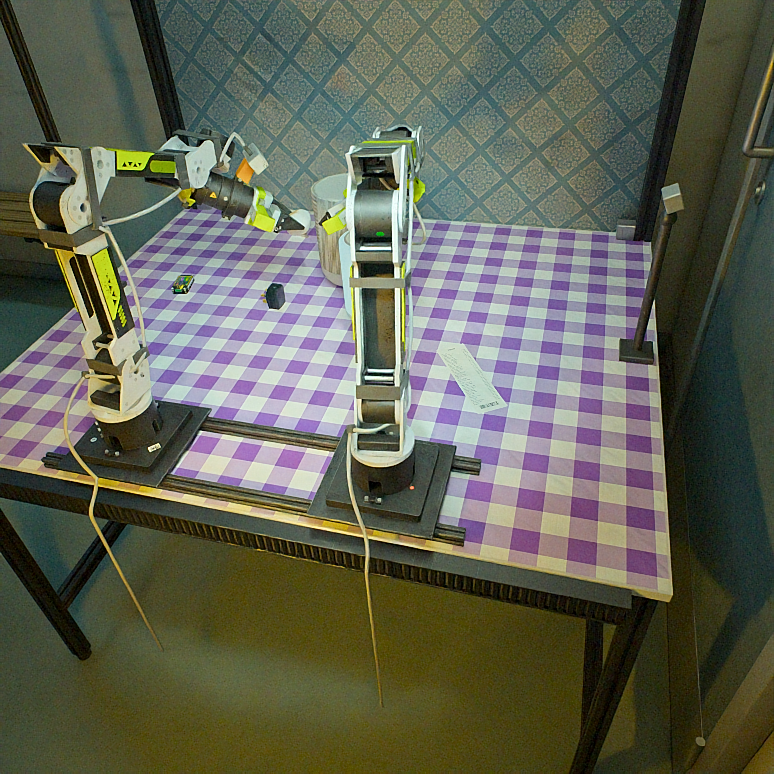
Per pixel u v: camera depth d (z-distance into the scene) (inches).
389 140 36.85
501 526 37.45
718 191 76.04
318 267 61.36
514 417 44.27
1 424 46.83
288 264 62.13
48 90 97.88
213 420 44.68
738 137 69.82
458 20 55.28
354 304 33.84
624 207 61.43
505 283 57.29
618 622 34.27
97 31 89.83
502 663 61.58
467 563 35.83
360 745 56.76
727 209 69.97
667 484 72.84
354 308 33.93
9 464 43.66
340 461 40.65
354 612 66.53
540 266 59.14
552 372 47.65
